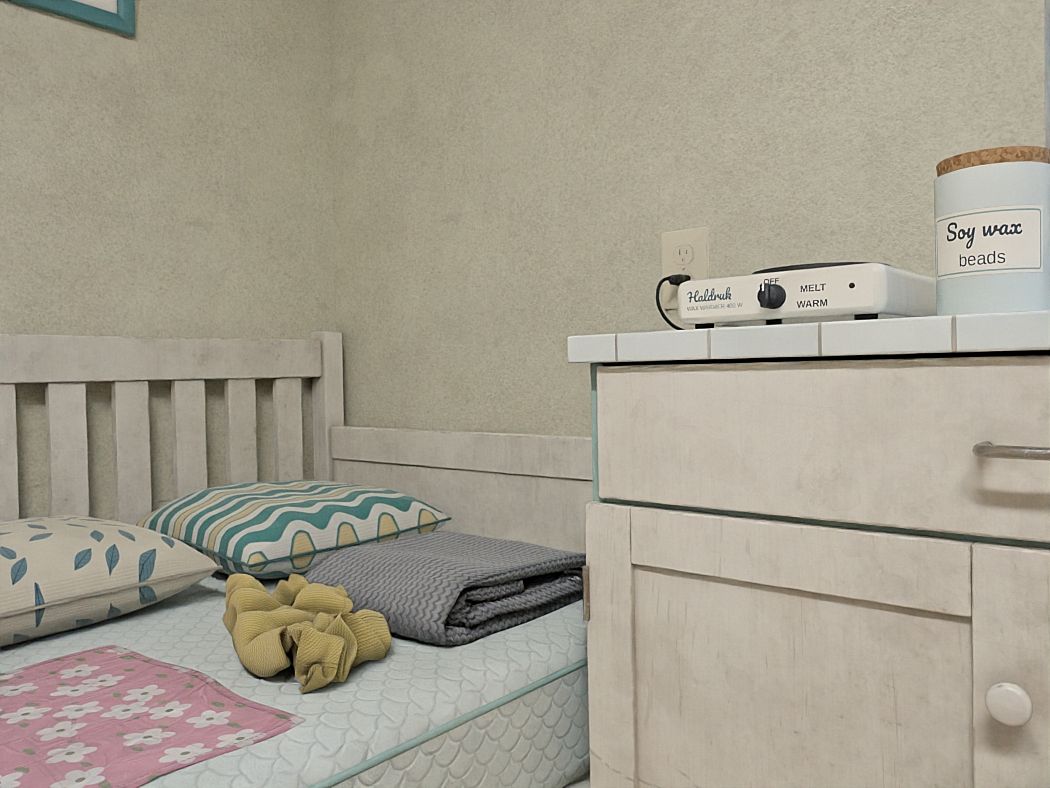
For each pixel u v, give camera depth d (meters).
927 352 0.674
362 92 1.821
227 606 0.982
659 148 1.338
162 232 1.596
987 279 0.688
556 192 1.477
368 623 0.927
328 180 1.891
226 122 1.699
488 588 1.030
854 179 1.139
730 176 1.259
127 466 1.496
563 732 0.972
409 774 0.790
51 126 1.446
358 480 1.763
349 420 1.881
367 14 1.803
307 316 1.846
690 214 1.305
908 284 0.855
